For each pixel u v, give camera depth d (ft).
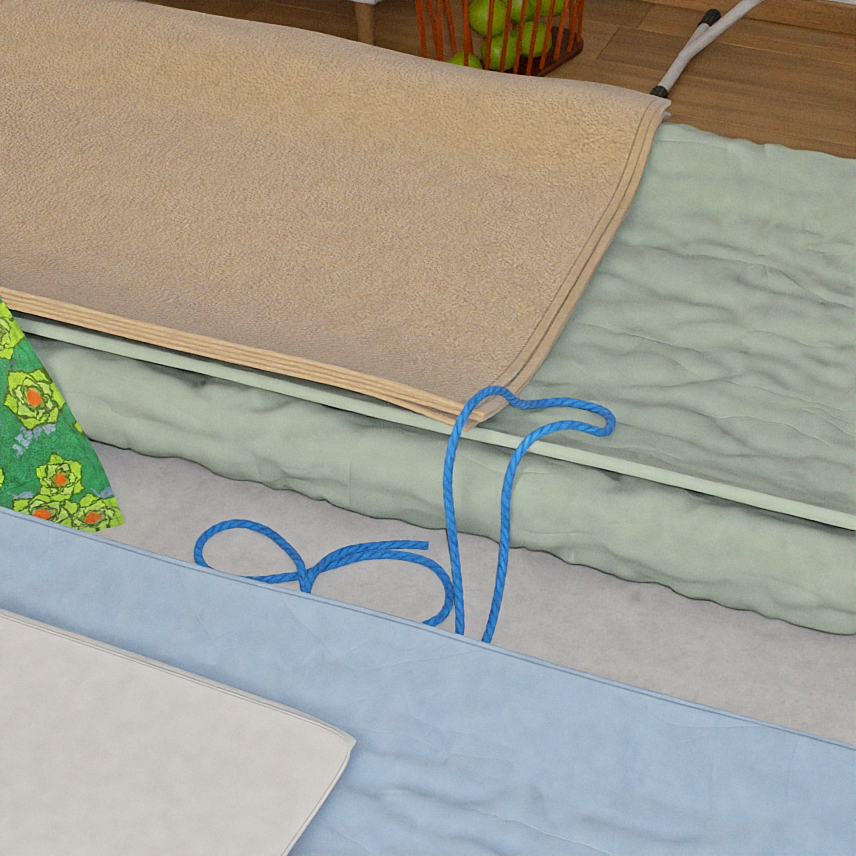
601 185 6.544
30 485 5.993
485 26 11.224
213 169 6.705
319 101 6.940
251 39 7.164
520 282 6.125
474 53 11.731
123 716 4.738
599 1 12.241
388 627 4.827
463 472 5.474
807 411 5.694
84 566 5.088
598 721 4.628
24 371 5.882
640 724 4.607
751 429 5.653
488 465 5.474
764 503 5.180
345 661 4.822
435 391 5.435
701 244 6.425
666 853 4.400
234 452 5.757
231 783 4.570
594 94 6.754
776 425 5.648
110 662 4.869
